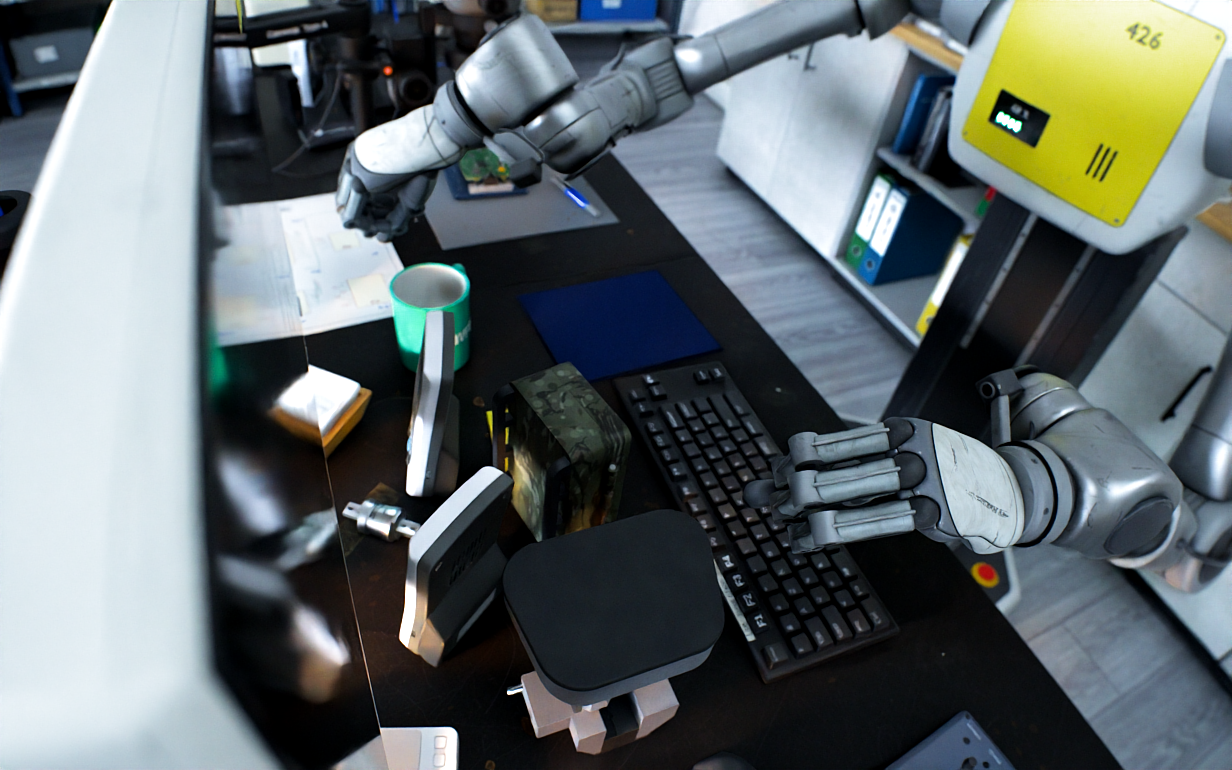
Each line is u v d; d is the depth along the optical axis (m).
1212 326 1.257
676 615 0.406
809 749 0.510
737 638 0.570
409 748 0.462
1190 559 0.605
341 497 0.624
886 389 1.959
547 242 0.957
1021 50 0.712
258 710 0.085
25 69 2.527
